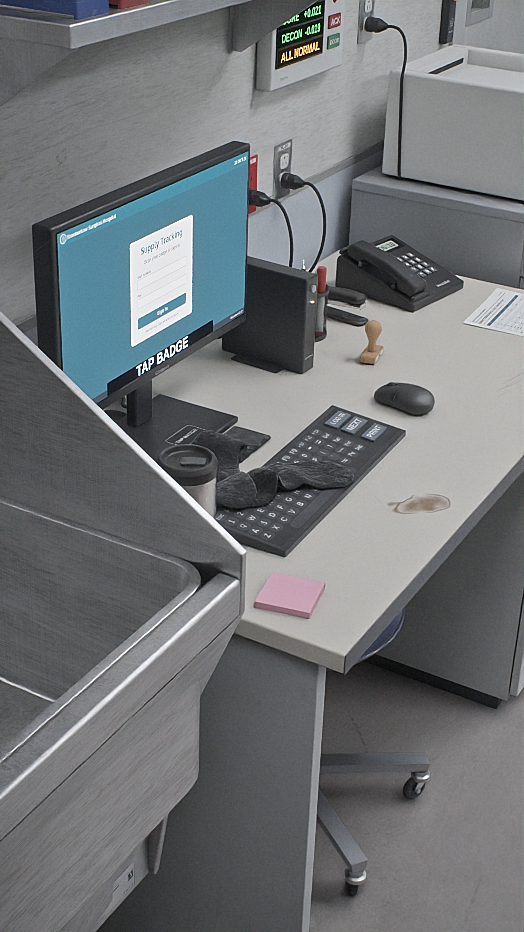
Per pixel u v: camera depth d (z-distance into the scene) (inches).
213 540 58.50
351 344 101.09
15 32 63.99
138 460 58.82
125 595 62.00
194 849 79.68
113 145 87.89
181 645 55.15
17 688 68.30
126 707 52.41
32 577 64.76
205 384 94.12
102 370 78.97
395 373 96.77
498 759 105.08
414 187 116.59
